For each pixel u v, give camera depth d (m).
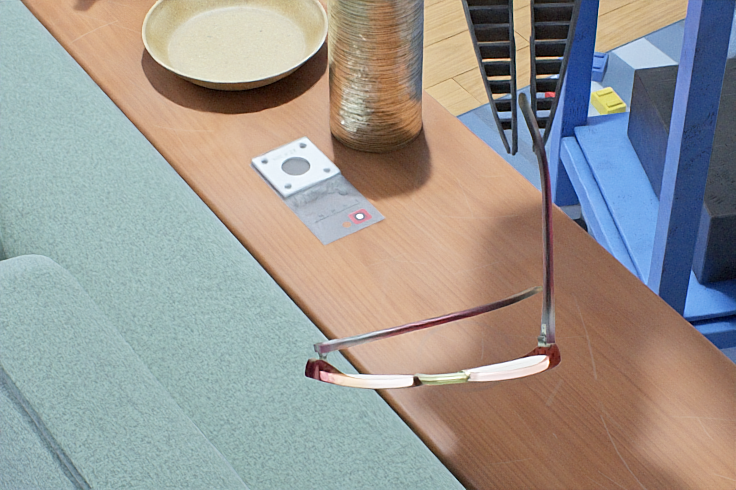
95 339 1.039
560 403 1.136
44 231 1.167
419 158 1.315
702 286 1.923
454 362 1.162
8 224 1.177
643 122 2.040
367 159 1.314
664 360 1.163
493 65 0.967
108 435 0.977
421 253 1.239
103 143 1.234
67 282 1.079
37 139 1.237
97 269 1.140
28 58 1.307
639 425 1.122
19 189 1.198
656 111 1.988
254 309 1.114
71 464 0.973
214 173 1.302
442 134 1.335
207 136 1.334
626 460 1.100
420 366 1.160
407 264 1.231
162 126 1.342
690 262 1.805
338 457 1.025
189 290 1.126
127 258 1.148
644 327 1.186
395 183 1.294
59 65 1.302
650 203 2.023
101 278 1.134
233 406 1.054
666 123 1.970
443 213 1.270
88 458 0.963
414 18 1.250
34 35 1.331
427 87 2.547
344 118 1.307
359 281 1.218
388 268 1.228
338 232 1.255
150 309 1.113
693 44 1.615
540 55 0.980
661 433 1.117
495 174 1.301
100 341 1.039
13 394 1.019
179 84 1.381
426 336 1.180
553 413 1.129
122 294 1.123
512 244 1.246
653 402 1.136
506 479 1.089
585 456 1.103
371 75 1.269
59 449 0.981
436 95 2.533
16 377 1.010
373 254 1.238
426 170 1.305
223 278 1.134
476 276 1.222
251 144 1.327
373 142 1.312
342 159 1.314
